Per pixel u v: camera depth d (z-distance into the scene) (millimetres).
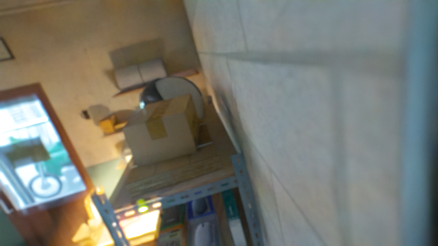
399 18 88
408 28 84
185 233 837
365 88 114
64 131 2060
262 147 396
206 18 676
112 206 569
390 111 103
